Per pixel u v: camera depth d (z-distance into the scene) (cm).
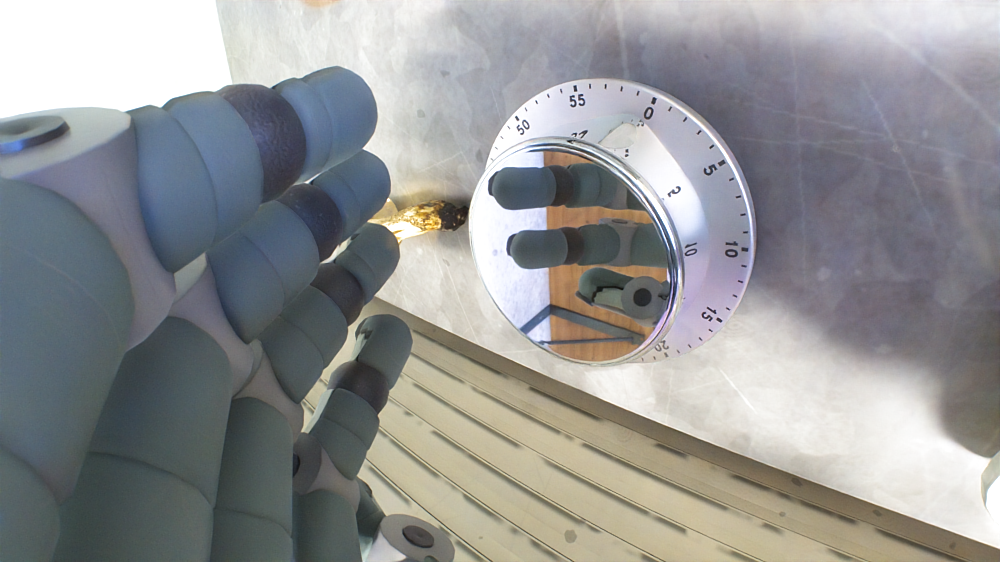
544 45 11.1
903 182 6.8
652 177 7.4
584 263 8.6
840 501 11.8
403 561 6.3
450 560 6.8
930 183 6.4
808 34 6.9
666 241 7.2
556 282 9.4
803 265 9.0
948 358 7.2
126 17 21.1
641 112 8.2
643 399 14.6
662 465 14.9
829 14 6.4
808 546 10.5
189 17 24.7
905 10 5.4
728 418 12.4
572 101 9.1
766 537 11.2
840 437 9.9
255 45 23.0
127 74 22.5
